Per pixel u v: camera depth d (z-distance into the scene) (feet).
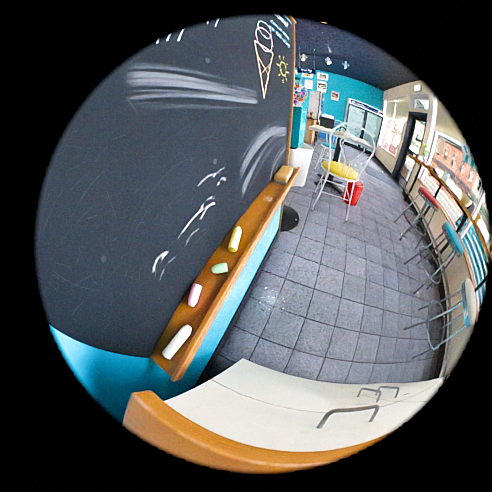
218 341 1.975
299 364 2.002
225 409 0.288
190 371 1.236
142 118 0.253
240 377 0.826
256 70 0.549
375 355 1.829
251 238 1.255
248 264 2.217
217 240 1.131
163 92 0.243
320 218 4.356
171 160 0.494
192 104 0.407
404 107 3.527
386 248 3.641
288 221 4.085
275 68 0.683
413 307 2.300
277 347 2.239
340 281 3.050
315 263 3.364
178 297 0.839
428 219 3.823
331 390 0.956
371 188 6.183
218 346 1.966
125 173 0.316
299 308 2.714
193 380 1.359
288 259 3.436
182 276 0.839
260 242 2.454
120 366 0.323
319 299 2.814
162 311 0.702
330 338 2.275
